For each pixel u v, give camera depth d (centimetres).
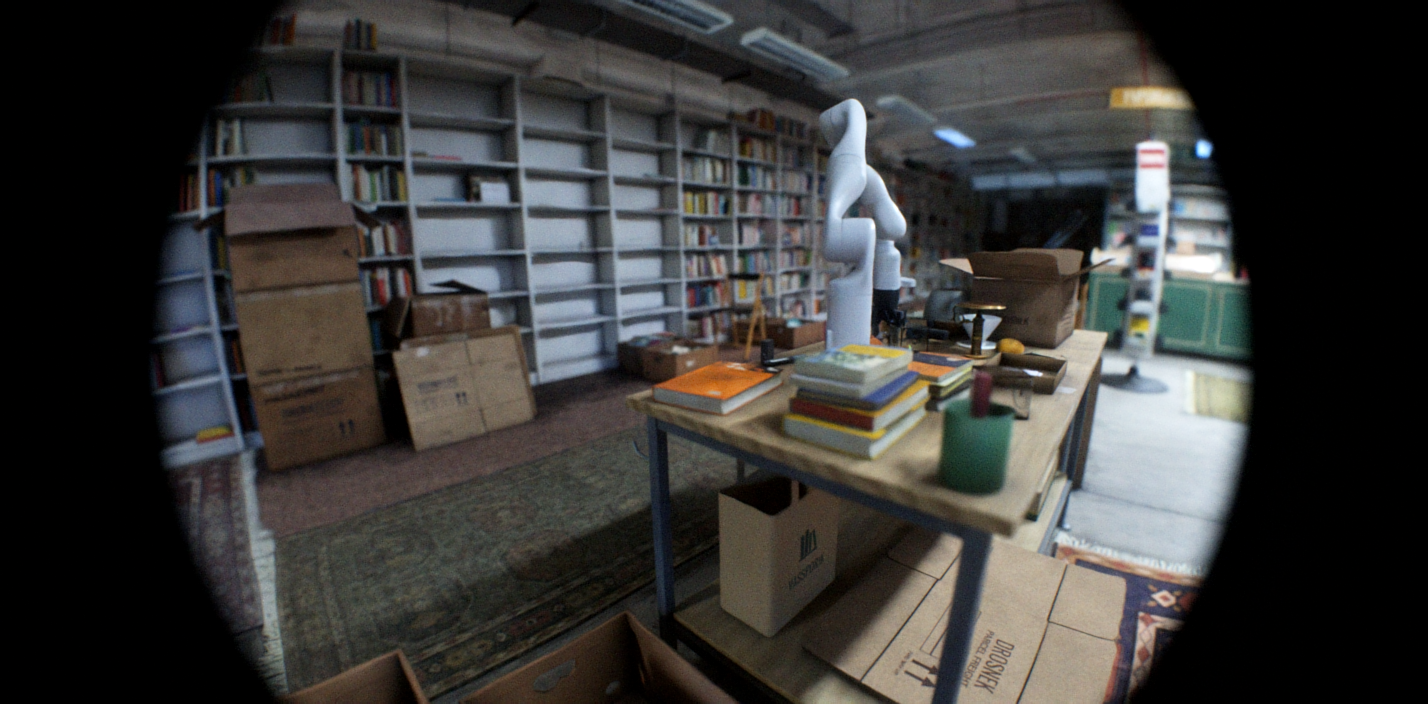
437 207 327.8
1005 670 82.1
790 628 101.2
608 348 446.7
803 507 100.0
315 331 228.7
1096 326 456.6
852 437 66.5
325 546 163.2
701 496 201.8
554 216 400.1
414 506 194.4
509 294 355.7
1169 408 277.1
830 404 69.6
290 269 217.7
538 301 400.5
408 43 343.6
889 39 492.4
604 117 392.8
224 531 165.2
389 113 285.4
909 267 904.3
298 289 220.9
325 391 235.7
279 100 252.7
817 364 71.6
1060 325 129.9
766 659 93.0
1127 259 433.3
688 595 143.2
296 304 221.0
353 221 226.0
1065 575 108.1
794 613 103.9
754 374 98.5
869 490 60.6
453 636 124.6
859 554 126.0
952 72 583.7
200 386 244.0
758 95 605.3
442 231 339.0
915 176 885.5
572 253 416.7
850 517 144.1
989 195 1272.4
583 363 409.7
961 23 439.6
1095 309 454.9
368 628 124.9
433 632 125.6
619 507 194.5
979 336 119.9
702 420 82.1
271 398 217.5
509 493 207.3
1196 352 396.8
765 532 93.8
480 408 278.4
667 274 490.3
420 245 329.7
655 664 99.4
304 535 168.7
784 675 88.8
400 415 312.3
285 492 202.5
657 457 97.7
